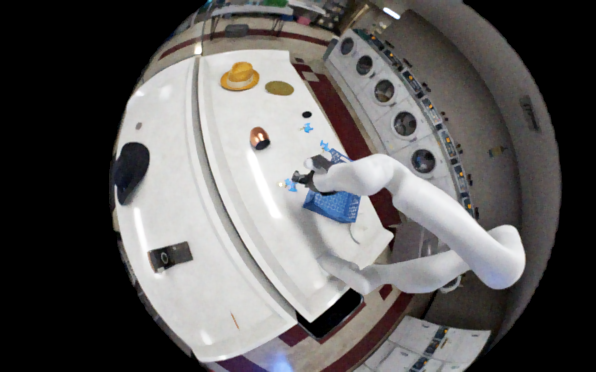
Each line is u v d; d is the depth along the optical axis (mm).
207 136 416
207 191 388
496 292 1233
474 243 123
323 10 2402
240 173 541
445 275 197
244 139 579
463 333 745
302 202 672
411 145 1960
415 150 1904
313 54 2450
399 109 1820
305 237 634
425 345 1001
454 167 1920
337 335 1223
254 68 678
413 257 1407
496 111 1117
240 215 453
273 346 808
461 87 1449
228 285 386
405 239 1643
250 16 1689
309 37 2682
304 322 637
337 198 779
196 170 373
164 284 189
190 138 368
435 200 171
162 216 287
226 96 549
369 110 2270
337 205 767
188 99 359
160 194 297
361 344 1319
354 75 2129
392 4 1355
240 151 558
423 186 187
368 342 1385
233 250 393
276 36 1890
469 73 1182
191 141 370
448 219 155
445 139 1890
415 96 1830
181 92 373
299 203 663
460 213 148
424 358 741
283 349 840
